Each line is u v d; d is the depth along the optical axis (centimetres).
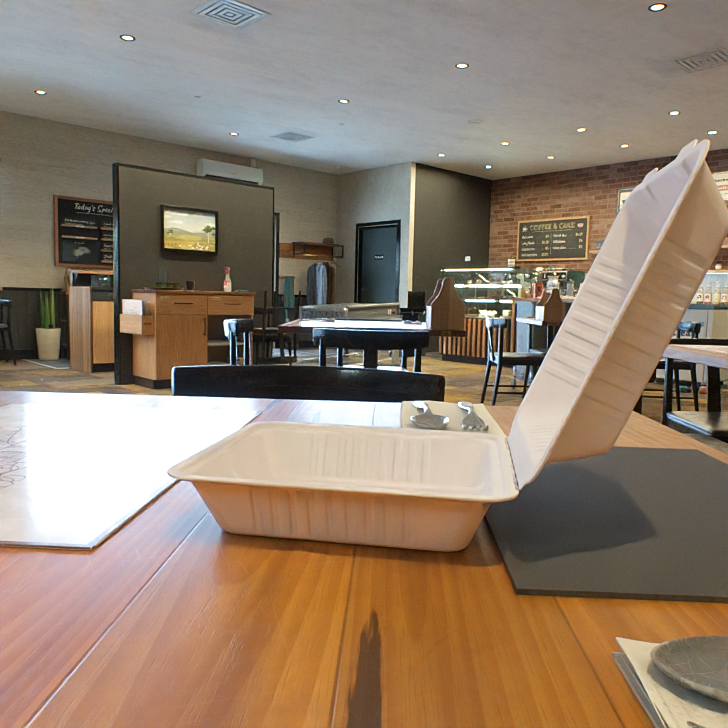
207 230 671.9
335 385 123.3
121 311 619.1
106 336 715.4
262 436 49.2
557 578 31.7
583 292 45.9
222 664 24.2
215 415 72.8
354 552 35.2
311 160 1041.8
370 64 606.9
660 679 22.7
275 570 32.6
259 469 46.5
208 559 33.8
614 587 30.9
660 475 51.4
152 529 37.9
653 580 31.8
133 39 559.3
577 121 780.8
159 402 81.8
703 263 31.8
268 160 1049.8
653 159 967.8
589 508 42.7
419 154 979.7
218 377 120.4
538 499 44.4
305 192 1113.4
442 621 27.9
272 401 84.6
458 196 1115.3
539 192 1106.8
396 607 29.0
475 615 28.5
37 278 837.4
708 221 31.2
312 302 1113.9
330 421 72.0
